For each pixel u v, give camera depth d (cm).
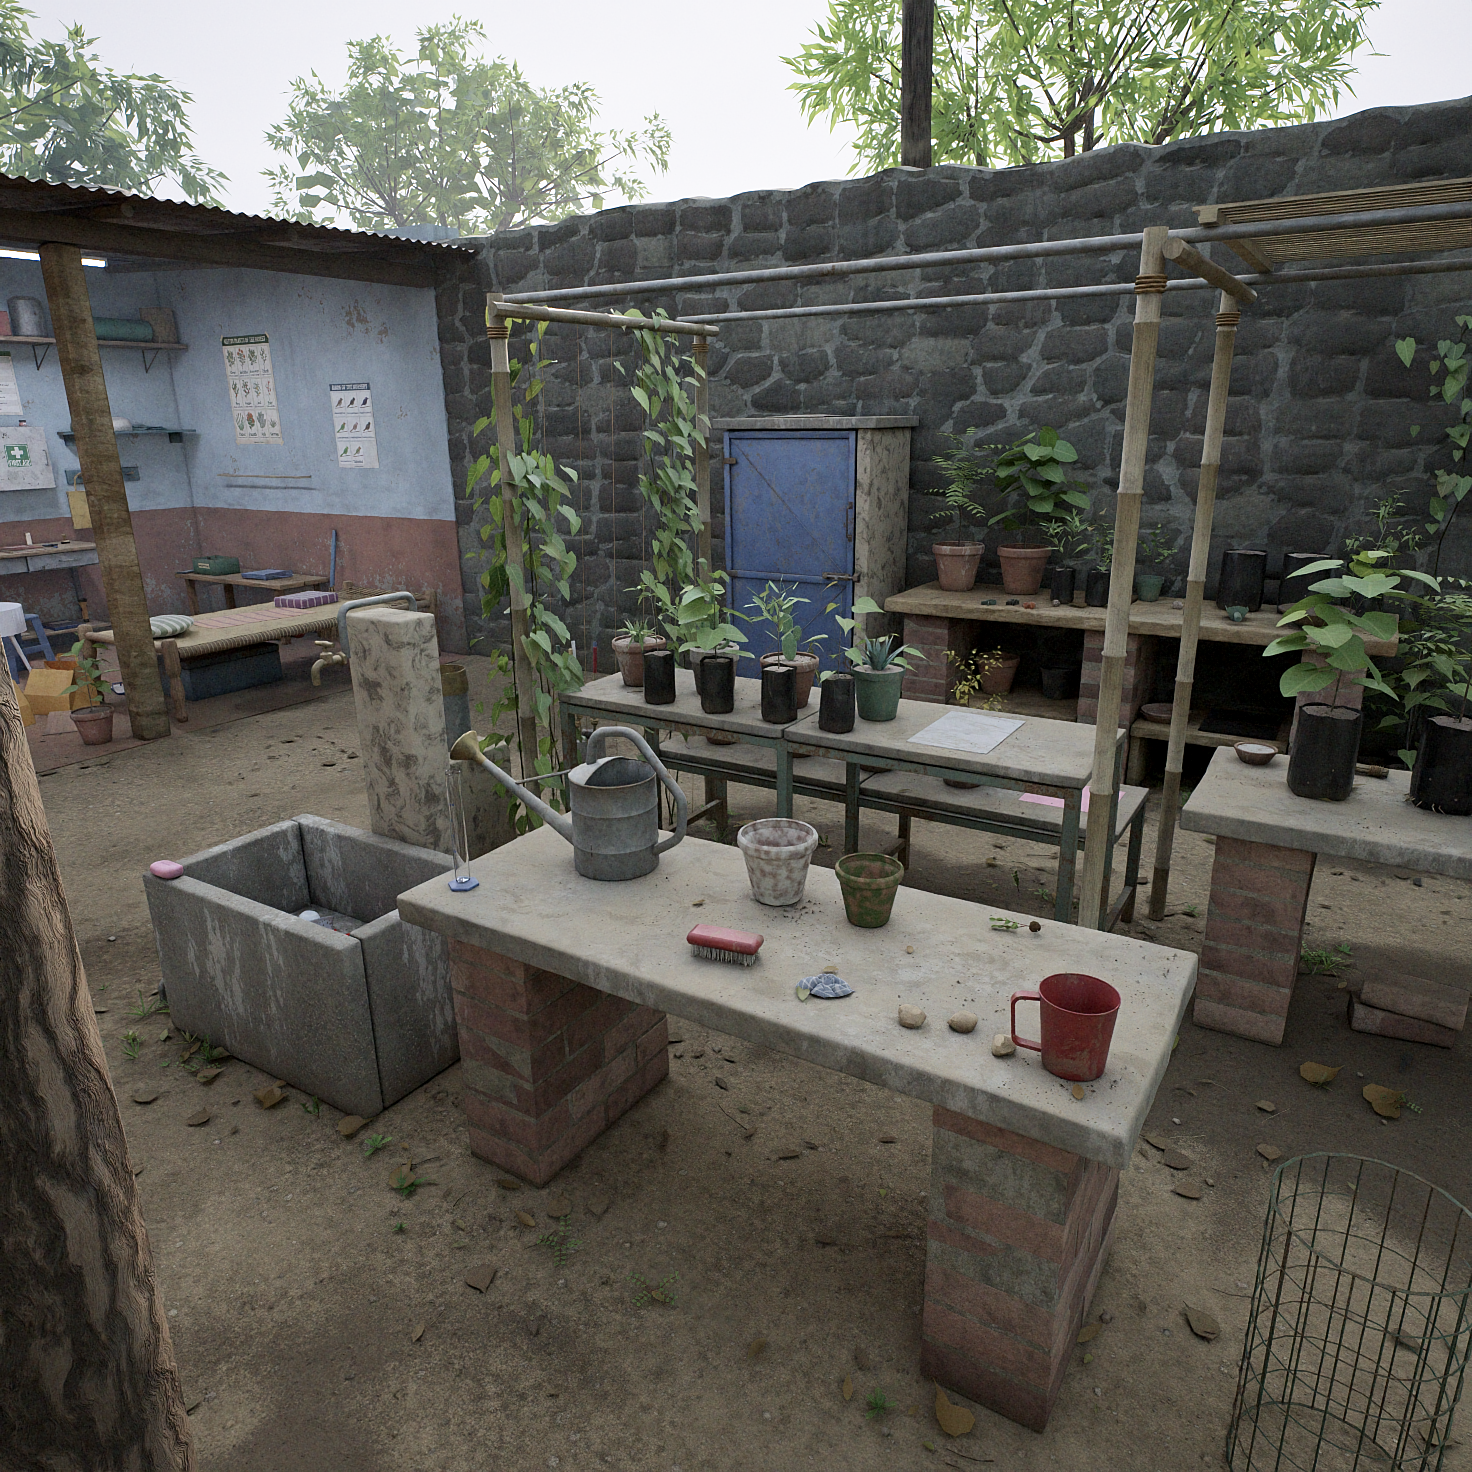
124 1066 266.4
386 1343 185.2
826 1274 198.8
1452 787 248.0
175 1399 40.9
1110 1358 180.2
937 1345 173.5
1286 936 257.9
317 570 783.1
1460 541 406.3
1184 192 423.9
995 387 484.4
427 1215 214.9
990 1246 162.2
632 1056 243.5
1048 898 350.1
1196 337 436.7
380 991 240.1
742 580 528.3
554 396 622.8
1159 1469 161.5
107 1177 36.8
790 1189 220.6
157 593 831.2
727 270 541.7
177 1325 189.9
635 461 605.1
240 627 615.9
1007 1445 165.3
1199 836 398.5
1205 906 342.8
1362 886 355.0
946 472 482.9
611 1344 184.5
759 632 531.1
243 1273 201.3
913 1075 155.1
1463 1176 221.9
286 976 243.7
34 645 684.0
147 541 818.5
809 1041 164.1
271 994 249.8
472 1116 227.7
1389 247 245.3
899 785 325.9
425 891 214.3
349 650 265.2
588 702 314.2
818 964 183.6
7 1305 34.4
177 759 508.4
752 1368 179.5
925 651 473.8
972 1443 165.7
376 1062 242.4
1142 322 199.8
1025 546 475.4
